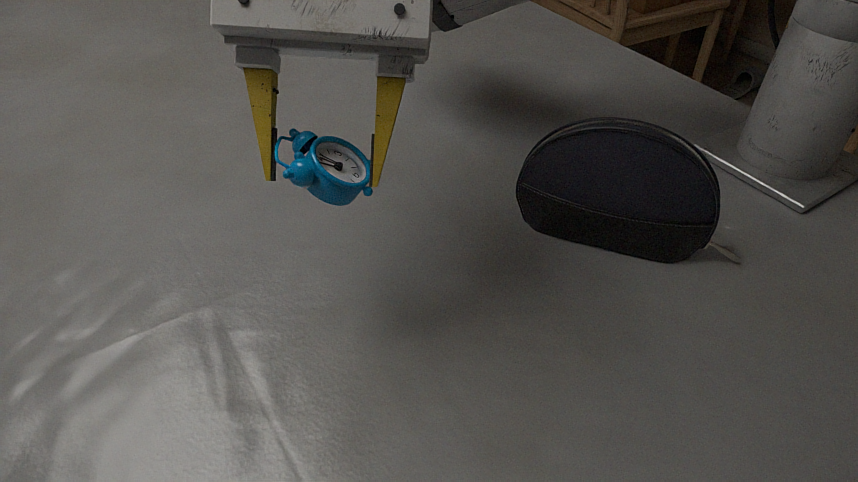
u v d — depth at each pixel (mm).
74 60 792
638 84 751
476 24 888
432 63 791
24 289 484
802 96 537
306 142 366
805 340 449
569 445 385
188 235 534
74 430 391
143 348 440
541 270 503
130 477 367
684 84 751
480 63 792
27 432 389
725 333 454
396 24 323
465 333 452
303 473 370
